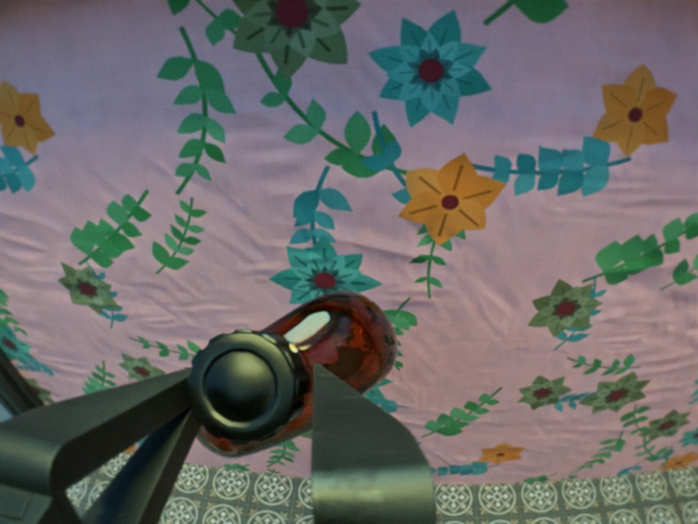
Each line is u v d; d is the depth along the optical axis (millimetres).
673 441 498
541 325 368
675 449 513
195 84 259
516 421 468
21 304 418
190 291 376
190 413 122
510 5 214
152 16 232
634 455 522
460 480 576
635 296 338
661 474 552
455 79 246
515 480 572
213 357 116
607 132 254
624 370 402
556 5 210
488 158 276
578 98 243
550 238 310
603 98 240
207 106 269
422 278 345
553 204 292
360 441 77
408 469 66
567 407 447
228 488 587
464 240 319
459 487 581
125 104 270
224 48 244
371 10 225
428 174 288
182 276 366
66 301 404
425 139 272
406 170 287
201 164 296
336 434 81
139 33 238
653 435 486
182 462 116
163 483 105
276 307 379
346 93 258
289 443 537
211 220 326
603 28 213
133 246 349
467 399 445
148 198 317
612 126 251
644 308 346
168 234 338
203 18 232
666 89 229
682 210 281
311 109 266
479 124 262
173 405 112
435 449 519
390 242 326
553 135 261
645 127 247
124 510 94
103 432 82
